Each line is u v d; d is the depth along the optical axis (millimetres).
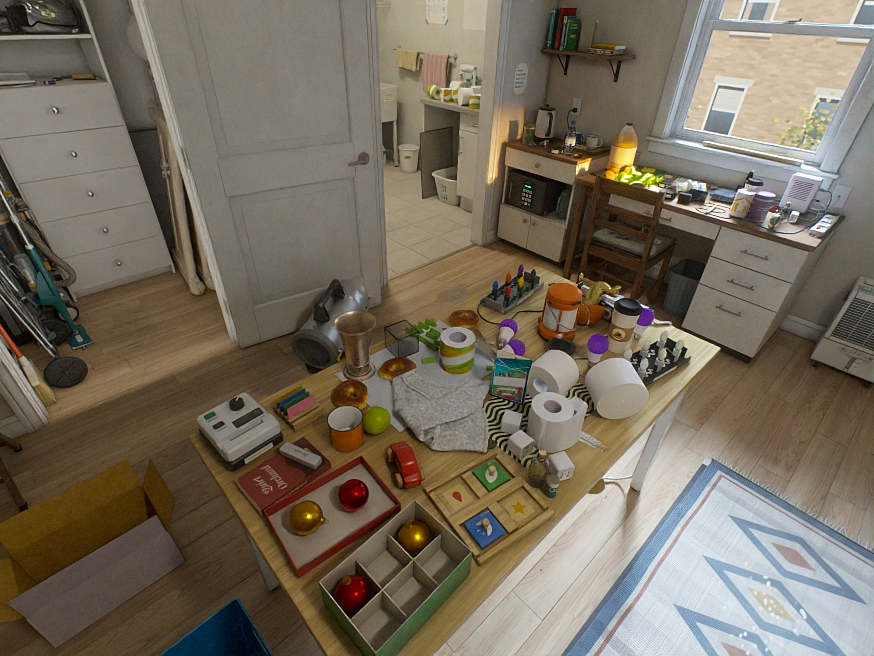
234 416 1100
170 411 2201
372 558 887
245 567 1612
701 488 1924
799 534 1766
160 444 2039
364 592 793
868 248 2473
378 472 1065
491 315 1612
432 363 1389
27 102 2390
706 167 2892
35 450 1994
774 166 2625
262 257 2399
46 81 2434
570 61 3266
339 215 2527
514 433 1112
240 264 2349
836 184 2470
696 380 2491
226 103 1972
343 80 2201
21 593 1234
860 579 1632
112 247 2939
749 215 2379
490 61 3050
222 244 2250
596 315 1514
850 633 1489
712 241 3029
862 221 2449
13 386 1957
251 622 1236
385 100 4978
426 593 849
